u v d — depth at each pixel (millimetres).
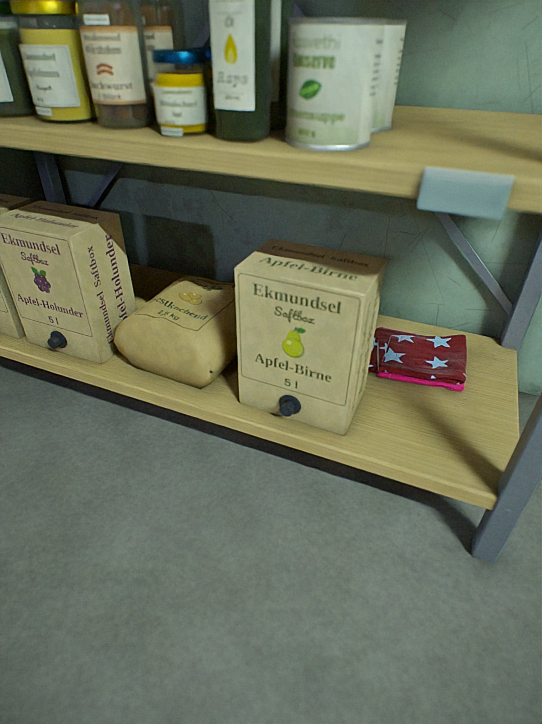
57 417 968
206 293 875
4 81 640
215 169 539
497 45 739
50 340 876
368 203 954
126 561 710
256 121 528
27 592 670
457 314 1009
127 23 554
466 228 906
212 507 791
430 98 813
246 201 1059
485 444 726
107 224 807
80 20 564
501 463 694
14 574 692
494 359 911
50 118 626
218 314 819
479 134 599
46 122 640
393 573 698
